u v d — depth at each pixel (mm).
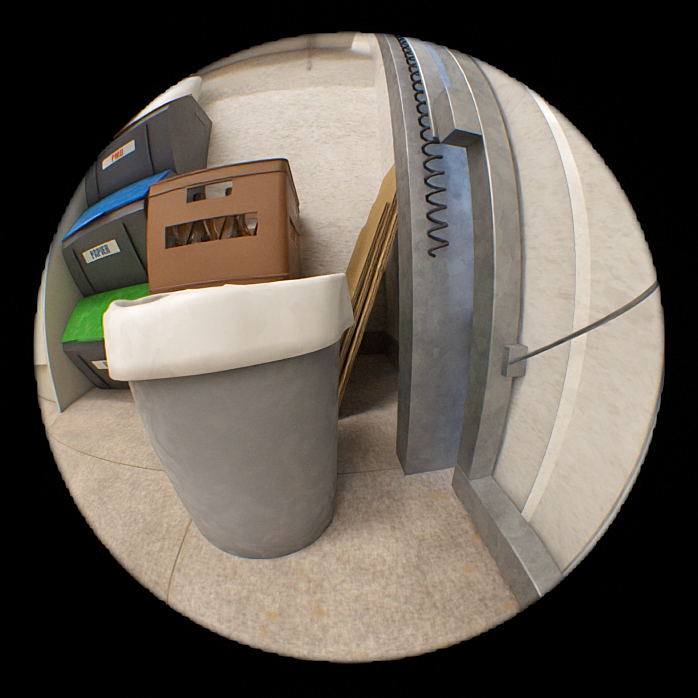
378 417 561
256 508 215
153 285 466
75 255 461
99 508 233
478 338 269
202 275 476
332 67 690
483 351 261
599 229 132
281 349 178
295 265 650
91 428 448
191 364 154
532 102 133
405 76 241
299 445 223
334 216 865
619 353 130
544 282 212
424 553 247
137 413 553
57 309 477
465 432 301
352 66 694
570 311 182
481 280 253
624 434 116
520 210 226
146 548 208
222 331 158
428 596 189
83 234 429
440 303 324
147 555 197
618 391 130
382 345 981
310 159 805
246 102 708
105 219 435
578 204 143
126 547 190
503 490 276
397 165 318
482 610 150
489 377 255
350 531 288
